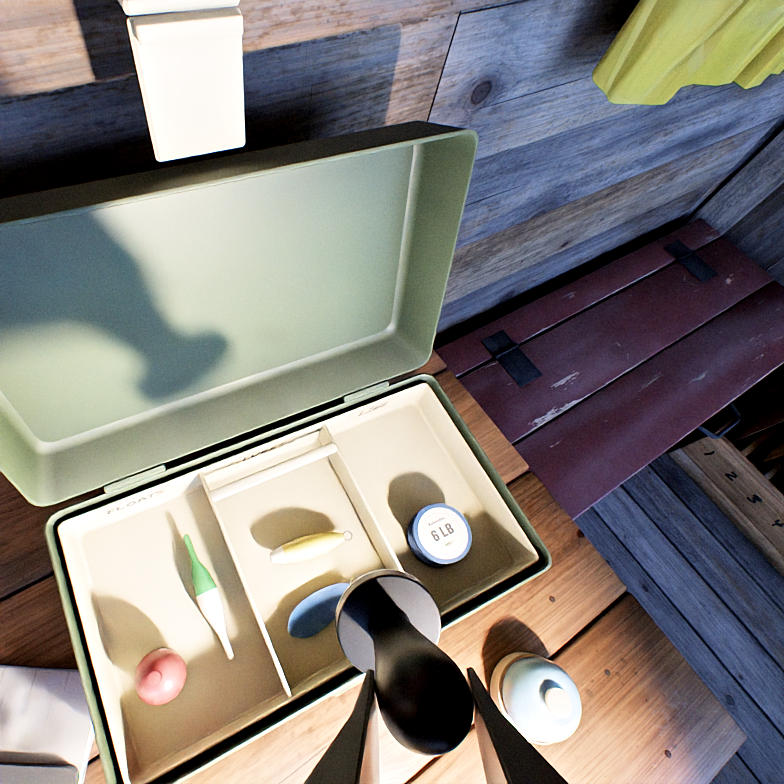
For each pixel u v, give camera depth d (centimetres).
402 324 46.3
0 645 40.6
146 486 39.0
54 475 37.1
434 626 25.1
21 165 29.9
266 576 39.5
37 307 30.3
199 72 22.2
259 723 33.7
